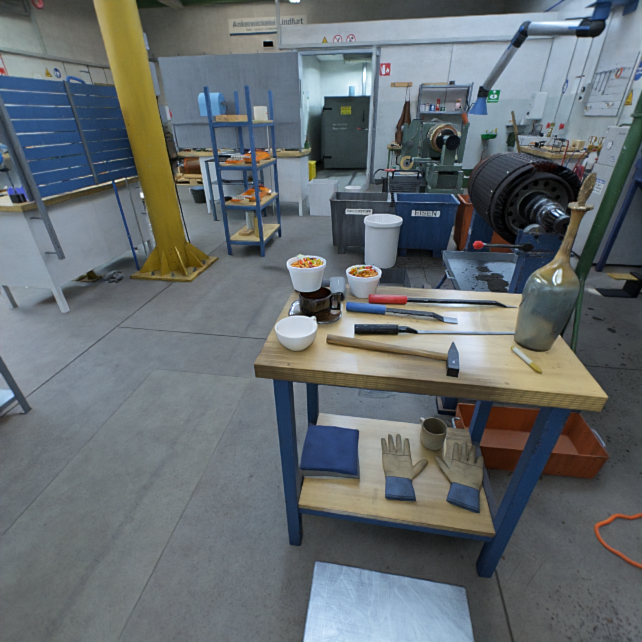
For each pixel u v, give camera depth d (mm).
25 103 2179
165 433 1645
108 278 3153
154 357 2166
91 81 8444
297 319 867
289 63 4226
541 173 1481
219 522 1281
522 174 1502
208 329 2445
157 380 1976
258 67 4297
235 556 1182
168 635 1003
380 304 1024
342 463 1166
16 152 2124
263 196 3704
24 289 3049
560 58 5574
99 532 1255
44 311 2697
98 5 2363
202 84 4486
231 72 4368
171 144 11551
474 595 1079
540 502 1335
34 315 2644
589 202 3400
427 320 942
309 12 9288
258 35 9713
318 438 1258
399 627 950
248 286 3056
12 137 2081
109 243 3061
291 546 1208
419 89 6537
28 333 2423
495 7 8668
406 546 1204
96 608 1060
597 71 4553
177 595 1087
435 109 6683
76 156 2568
